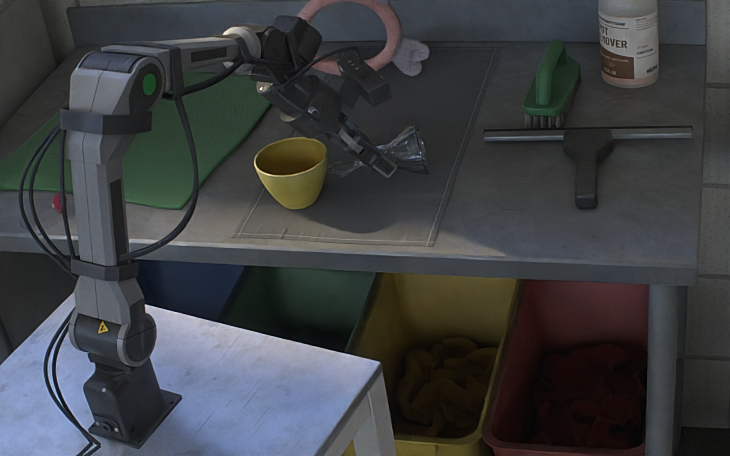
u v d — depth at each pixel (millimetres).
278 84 1542
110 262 1281
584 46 1949
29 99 2066
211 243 1617
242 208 1677
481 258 1514
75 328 1328
